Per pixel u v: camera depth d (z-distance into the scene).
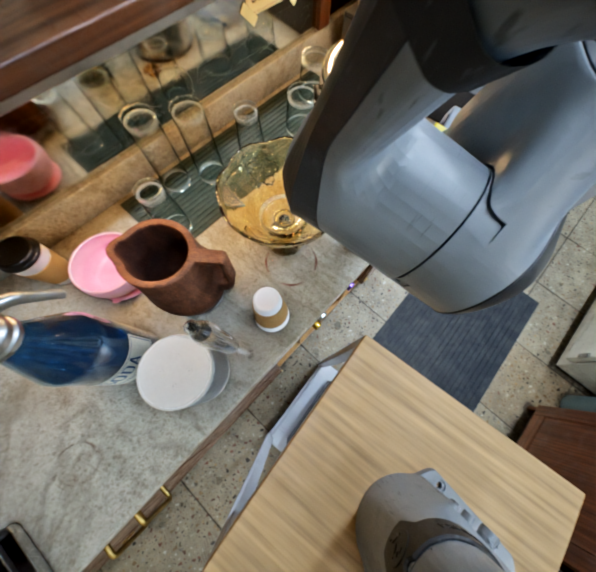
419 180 0.146
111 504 0.422
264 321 0.452
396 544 0.297
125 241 0.375
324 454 0.417
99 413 0.461
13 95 0.235
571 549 0.795
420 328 1.442
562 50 0.129
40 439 0.446
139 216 0.580
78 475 0.432
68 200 0.517
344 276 0.558
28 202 0.482
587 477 0.899
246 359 0.499
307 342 1.401
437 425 0.436
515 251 0.150
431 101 0.076
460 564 0.242
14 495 0.422
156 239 0.418
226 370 0.457
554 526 0.399
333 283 0.552
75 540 0.407
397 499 0.359
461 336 1.436
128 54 0.448
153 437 0.453
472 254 0.152
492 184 0.152
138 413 0.463
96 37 0.249
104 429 0.454
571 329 1.477
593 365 1.228
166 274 0.502
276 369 0.893
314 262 0.566
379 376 0.457
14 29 0.232
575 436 1.027
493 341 1.437
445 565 0.246
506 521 0.399
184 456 0.446
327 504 0.397
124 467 0.438
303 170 0.150
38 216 0.498
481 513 0.401
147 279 0.438
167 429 0.457
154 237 0.411
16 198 0.465
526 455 0.427
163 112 0.550
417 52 0.060
